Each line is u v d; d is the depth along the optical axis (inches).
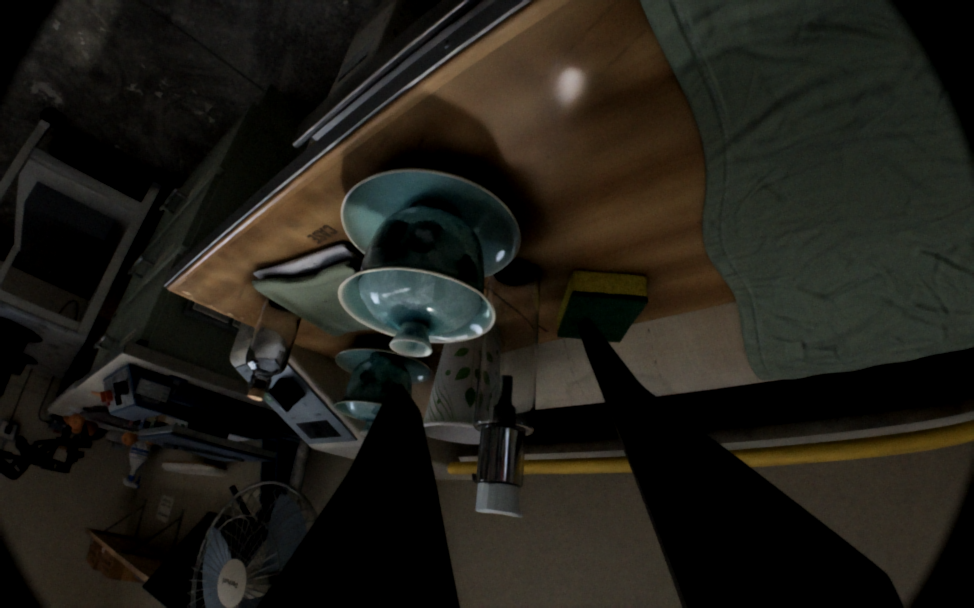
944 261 10.82
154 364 35.82
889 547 19.14
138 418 42.12
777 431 17.97
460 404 15.79
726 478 2.33
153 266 47.65
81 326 53.30
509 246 12.14
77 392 53.25
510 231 11.64
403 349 10.65
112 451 95.71
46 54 46.18
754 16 6.68
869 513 20.43
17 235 70.02
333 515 3.38
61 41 44.77
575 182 10.68
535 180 10.76
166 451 93.45
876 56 6.73
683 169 9.92
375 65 20.60
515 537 33.21
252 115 48.26
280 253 14.89
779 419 18.37
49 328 51.02
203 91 52.06
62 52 46.27
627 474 29.86
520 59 8.04
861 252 11.50
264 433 51.52
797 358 14.61
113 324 53.77
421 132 9.81
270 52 46.93
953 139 7.68
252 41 45.77
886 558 19.02
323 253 14.23
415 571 3.73
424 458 4.52
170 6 42.00
